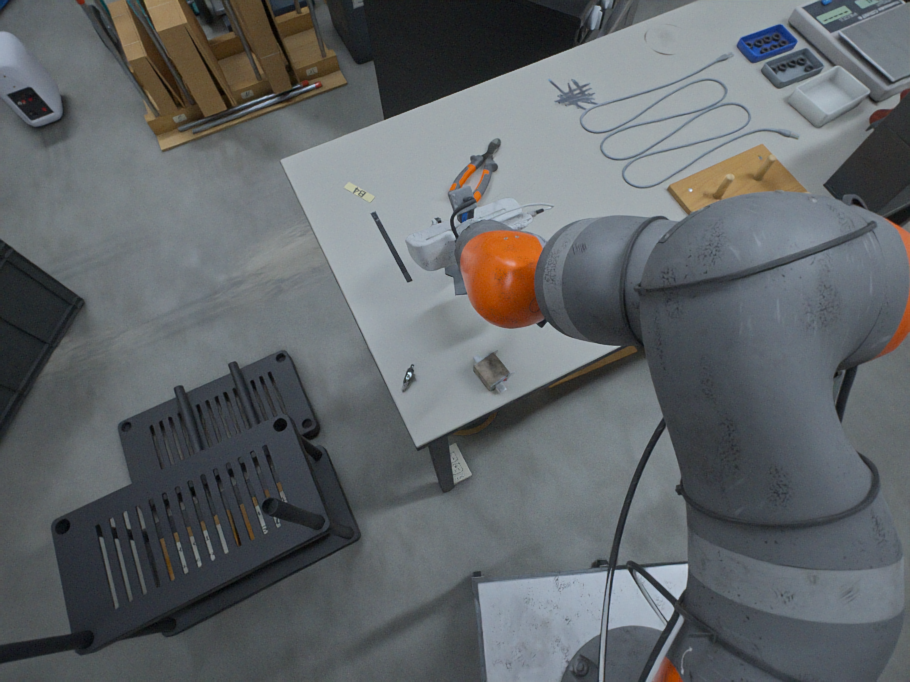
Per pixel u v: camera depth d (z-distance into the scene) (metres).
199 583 1.233
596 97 1.224
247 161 2.310
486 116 1.205
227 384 1.862
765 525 0.348
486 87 1.240
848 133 1.174
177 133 2.361
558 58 1.273
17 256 1.753
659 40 1.293
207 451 1.351
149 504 1.302
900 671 1.553
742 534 0.362
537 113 1.207
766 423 0.333
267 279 2.081
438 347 0.988
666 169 1.142
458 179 1.104
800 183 1.124
